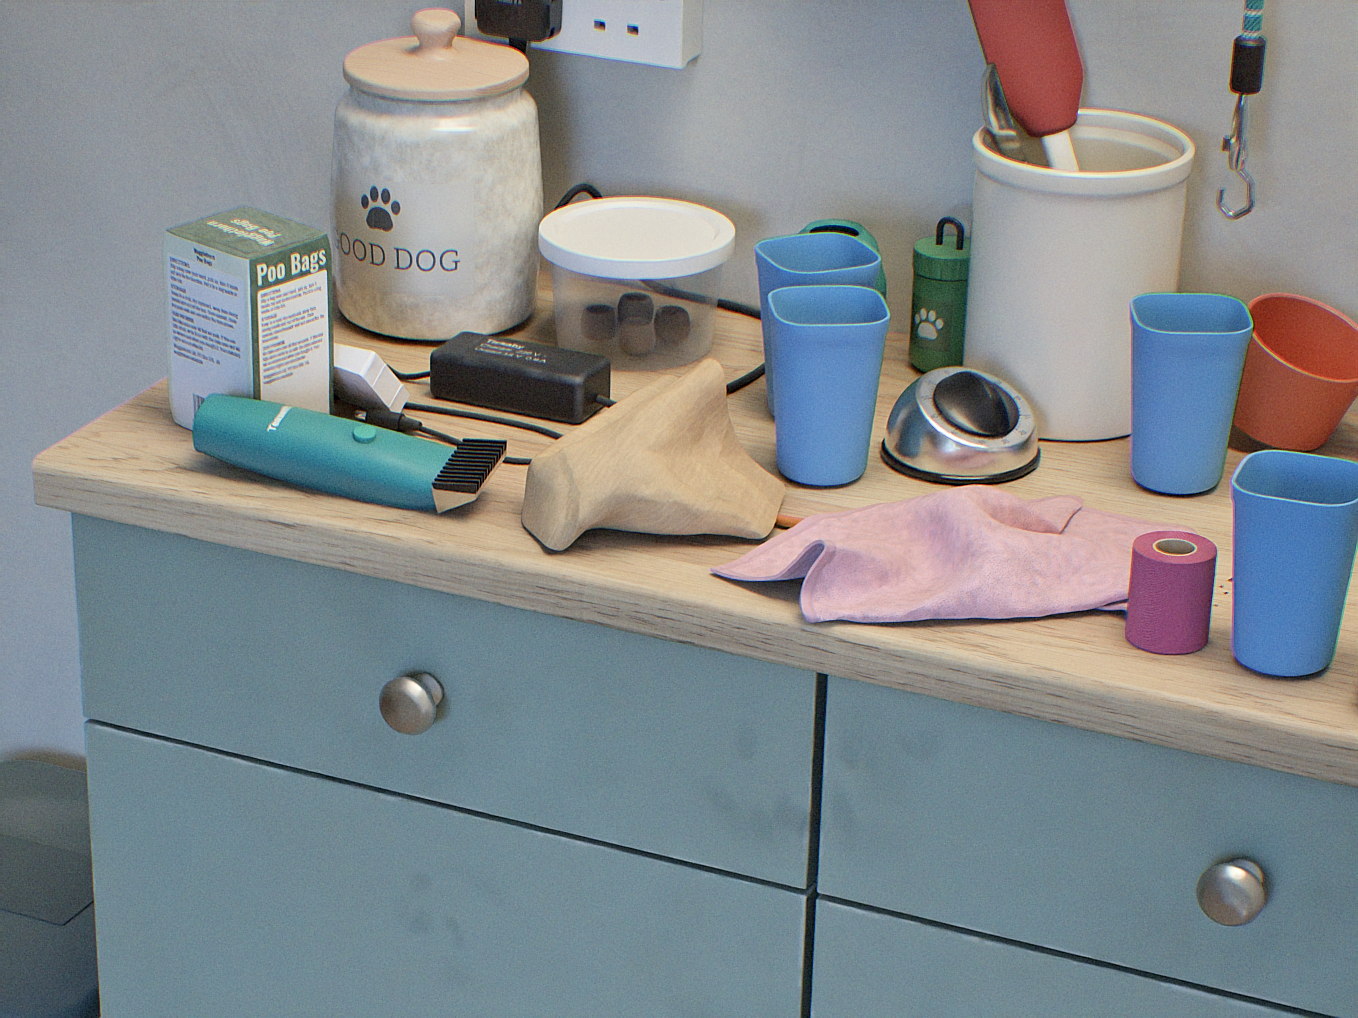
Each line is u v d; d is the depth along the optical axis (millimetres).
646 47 2224
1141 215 2049
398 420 2112
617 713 1999
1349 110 2078
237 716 2122
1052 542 1908
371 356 2104
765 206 2271
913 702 1911
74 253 2528
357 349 2110
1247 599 1817
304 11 2363
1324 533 1782
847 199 2244
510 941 2100
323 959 2170
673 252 2179
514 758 2044
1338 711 1801
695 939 2040
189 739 2145
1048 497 2022
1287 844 1846
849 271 2073
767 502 1993
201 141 2441
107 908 2232
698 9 2227
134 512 2063
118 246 2508
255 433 2034
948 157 2202
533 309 2272
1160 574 1838
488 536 1987
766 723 1958
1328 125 2087
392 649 2050
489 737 2045
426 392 2174
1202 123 2121
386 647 2051
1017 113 2117
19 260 2552
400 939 2137
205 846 2175
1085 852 1902
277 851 2151
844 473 2041
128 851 2204
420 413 2144
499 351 2150
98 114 2470
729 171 2272
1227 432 2024
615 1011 2087
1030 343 2086
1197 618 1851
